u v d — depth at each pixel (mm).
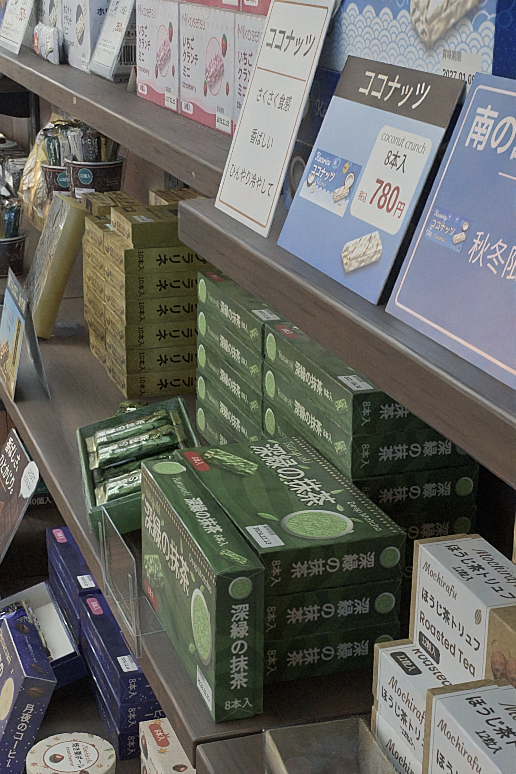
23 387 1654
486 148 536
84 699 1831
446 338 528
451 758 678
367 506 1053
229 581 927
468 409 482
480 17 553
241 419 1366
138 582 1163
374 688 892
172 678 1015
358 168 636
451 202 550
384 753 886
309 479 1103
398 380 536
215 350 1432
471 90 558
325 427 1148
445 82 583
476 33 558
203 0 1098
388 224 595
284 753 888
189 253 1590
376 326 557
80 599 1846
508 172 518
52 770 1520
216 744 933
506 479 460
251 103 767
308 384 1177
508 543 1189
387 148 615
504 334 493
